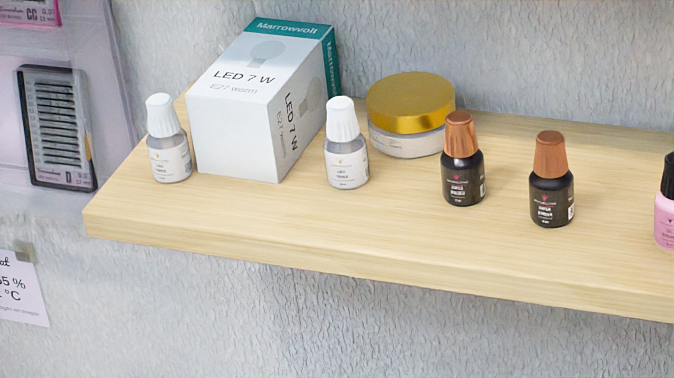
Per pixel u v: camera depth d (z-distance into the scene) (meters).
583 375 1.171
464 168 0.944
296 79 1.003
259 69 1.005
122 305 1.305
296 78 1.002
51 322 1.352
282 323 1.250
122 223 0.988
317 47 1.028
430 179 0.991
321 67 1.039
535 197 0.925
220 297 1.258
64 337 1.358
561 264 0.904
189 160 1.013
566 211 0.928
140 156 1.046
